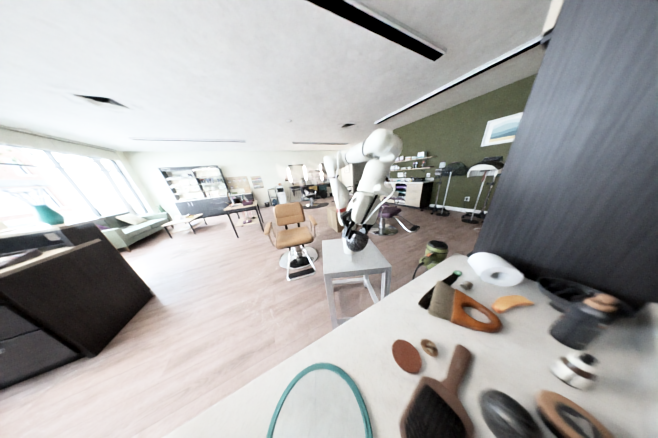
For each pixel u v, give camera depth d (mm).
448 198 3440
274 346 945
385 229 2568
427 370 302
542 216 448
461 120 2874
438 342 348
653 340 281
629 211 338
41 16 923
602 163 350
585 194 379
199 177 4720
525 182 460
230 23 1061
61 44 1100
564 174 398
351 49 1376
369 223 406
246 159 5408
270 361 868
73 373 897
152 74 1459
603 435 199
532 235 475
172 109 2127
